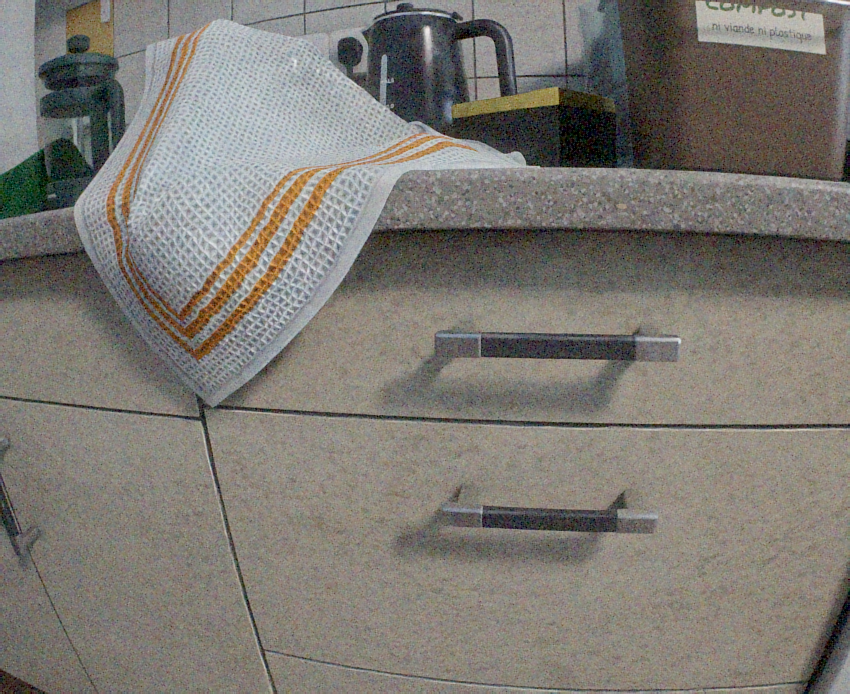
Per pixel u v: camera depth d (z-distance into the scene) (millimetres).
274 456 471
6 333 500
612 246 370
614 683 485
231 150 439
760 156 392
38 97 1034
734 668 457
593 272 378
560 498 433
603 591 453
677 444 402
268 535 501
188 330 392
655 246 364
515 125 538
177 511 517
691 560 429
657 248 364
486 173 336
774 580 421
